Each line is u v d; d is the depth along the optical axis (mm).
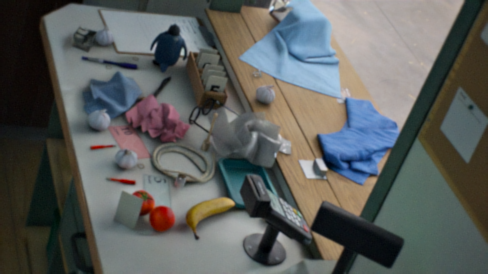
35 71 3586
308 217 2204
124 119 2370
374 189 1938
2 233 3243
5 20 3418
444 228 1724
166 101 2490
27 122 3722
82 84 2438
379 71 4994
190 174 2220
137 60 2607
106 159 2223
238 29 2831
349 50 5084
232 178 2303
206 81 2519
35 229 3178
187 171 2278
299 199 2249
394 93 4852
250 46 2770
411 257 1814
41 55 3550
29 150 3635
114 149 2262
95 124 2279
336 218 1683
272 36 2846
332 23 5283
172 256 2027
